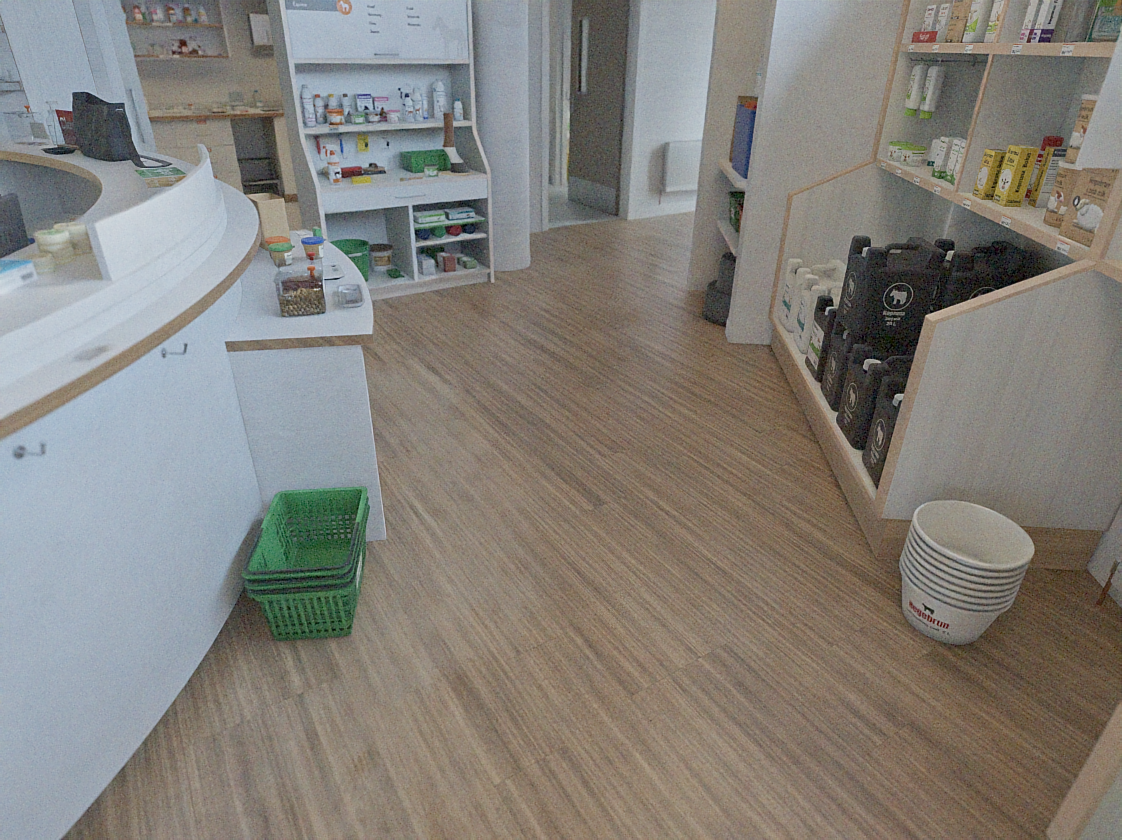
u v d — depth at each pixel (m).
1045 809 1.628
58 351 1.315
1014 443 2.170
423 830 1.560
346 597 1.978
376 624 2.107
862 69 3.443
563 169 8.561
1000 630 2.129
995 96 2.578
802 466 2.944
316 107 4.415
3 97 4.159
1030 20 2.380
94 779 1.499
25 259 1.493
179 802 1.607
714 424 3.258
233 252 1.977
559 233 6.480
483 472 2.861
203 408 1.848
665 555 2.415
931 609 2.033
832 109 3.536
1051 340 2.008
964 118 3.358
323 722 1.802
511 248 5.316
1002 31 2.481
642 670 1.970
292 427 2.199
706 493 2.754
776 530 2.551
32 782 1.352
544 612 2.164
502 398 3.458
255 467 2.238
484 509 2.635
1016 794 1.660
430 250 5.239
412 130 4.865
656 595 2.239
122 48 4.491
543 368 3.786
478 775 1.679
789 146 3.632
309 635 2.037
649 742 1.767
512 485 2.781
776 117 3.572
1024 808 1.629
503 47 4.669
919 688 1.931
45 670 1.349
